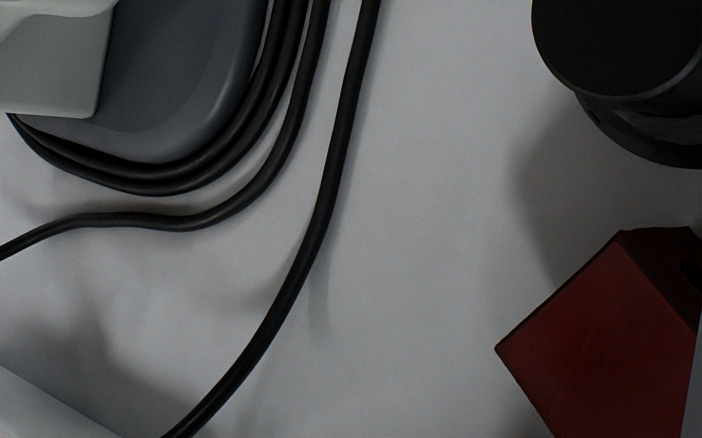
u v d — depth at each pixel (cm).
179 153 42.2
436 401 33.7
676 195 29.2
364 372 35.9
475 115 34.1
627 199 30.1
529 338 26.4
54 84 43.4
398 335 35.1
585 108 30.8
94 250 47.5
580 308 25.5
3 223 53.1
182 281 43.0
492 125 33.6
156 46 43.3
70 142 49.9
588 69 25.9
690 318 23.7
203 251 42.4
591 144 31.2
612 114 29.1
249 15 40.3
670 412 23.7
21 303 51.0
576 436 25.2
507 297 32.4
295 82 39.1
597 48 25.8
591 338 25.2
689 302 24.3
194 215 42.2
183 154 42.3
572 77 26.2
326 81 38.9
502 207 33.0
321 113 38.9
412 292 34.9
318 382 37.2
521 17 33.4
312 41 38.9
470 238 33.6
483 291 33.0
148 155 43.0
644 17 25.1
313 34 38.9
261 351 37.0
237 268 40.9
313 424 37.1
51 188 50.5
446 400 33.4
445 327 33.8
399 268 35.4
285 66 39.8
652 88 24.7
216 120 40.9
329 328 37.2
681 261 26.4
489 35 34.2
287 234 39.3
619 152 30.5
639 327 24.4
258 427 38.9
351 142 37.7
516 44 33.4
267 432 38.6
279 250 39.4
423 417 34.0
